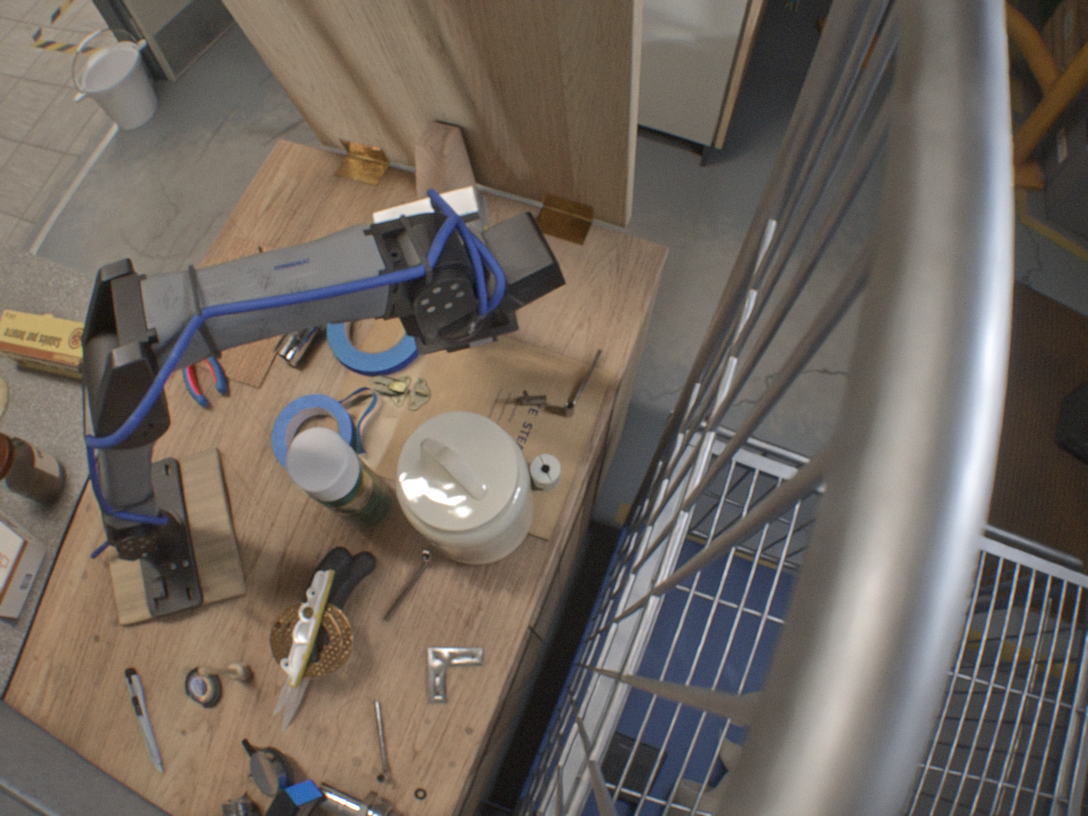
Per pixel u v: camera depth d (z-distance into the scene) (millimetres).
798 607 83
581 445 826
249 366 864
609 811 225
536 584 779
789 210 362
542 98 678
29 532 794
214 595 762
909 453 81
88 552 788
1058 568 788
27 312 905
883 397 86
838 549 81
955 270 88
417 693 740
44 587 774
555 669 1596
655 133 2086
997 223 92
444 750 720
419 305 520
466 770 713
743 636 1455
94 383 454
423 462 652
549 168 826
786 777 70
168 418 483
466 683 744
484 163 872
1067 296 1911
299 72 768
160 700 730
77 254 1993
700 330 1867
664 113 1893
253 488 816
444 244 511
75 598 767
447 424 663
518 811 1214
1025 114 2172
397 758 716
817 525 87
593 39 555
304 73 768
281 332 489
